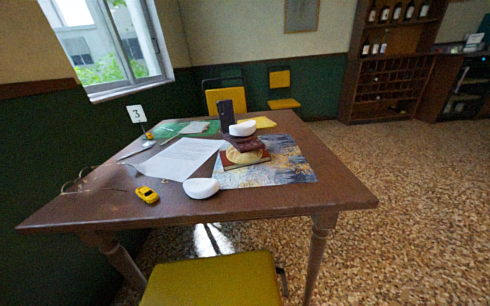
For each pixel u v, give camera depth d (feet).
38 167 2.064
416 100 8.353
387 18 7.567
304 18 7.522
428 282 2.758
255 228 3.914
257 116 3.167
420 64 7.663
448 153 5.909
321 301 2.659
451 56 7.152
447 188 4.498
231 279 1.655
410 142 6.802
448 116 7.954
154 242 3.813
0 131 1.775
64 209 1.358
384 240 3.420
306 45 8.041
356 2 7.313
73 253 2.370
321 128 8.860
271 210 1.197
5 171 1.787
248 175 1.549
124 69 4.287
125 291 3.007
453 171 5.067
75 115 2.557
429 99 8.161
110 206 1.344
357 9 7.320
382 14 7.096
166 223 1.237
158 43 5.705
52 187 2.189
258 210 1.196
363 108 9.532
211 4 7.235
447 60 7.305
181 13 7.358
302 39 7.921
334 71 8.619
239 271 1.713
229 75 8.060
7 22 1.899
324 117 9.766
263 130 2.514
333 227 1.544
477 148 6.031
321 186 1.344
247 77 8.662
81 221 1.230
